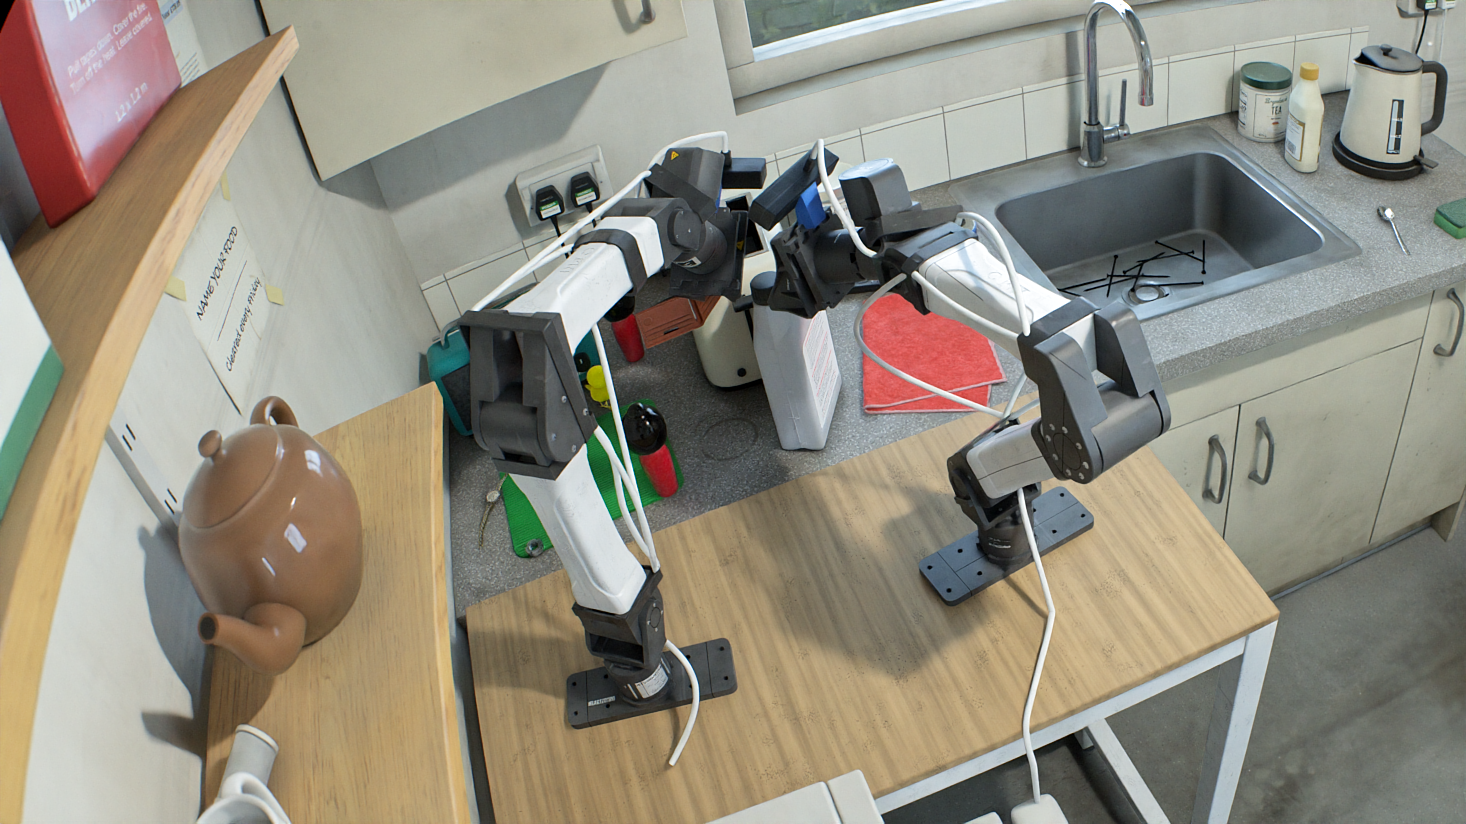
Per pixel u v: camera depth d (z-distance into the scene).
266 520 0.465
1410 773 1.963
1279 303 1.539
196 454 0.594
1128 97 1.858
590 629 0.988
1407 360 1.790
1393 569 2.323
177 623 0.502
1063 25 1.740
